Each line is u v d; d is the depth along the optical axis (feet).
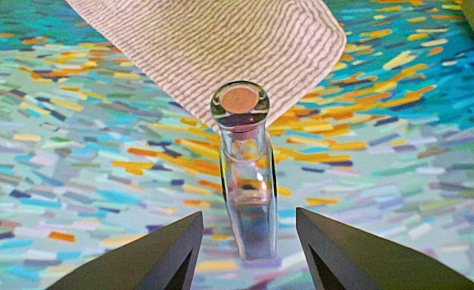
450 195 0.895
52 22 1.504
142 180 0.995
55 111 1.185
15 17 1.551
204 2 1.434
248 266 0.830
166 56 1.290
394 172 0.947
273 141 1.039
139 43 1.348
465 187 0.905
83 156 1.063
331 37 1.219
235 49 1.282
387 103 1.091
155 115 1.138
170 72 1.236
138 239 0.346
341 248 0.303
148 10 1.470
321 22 1.335
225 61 1.248
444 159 0.958
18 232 0.929
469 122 1.024
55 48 1.393
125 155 1.052
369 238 0.323
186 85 1.191
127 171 1.017
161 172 1.006
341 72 1.187
